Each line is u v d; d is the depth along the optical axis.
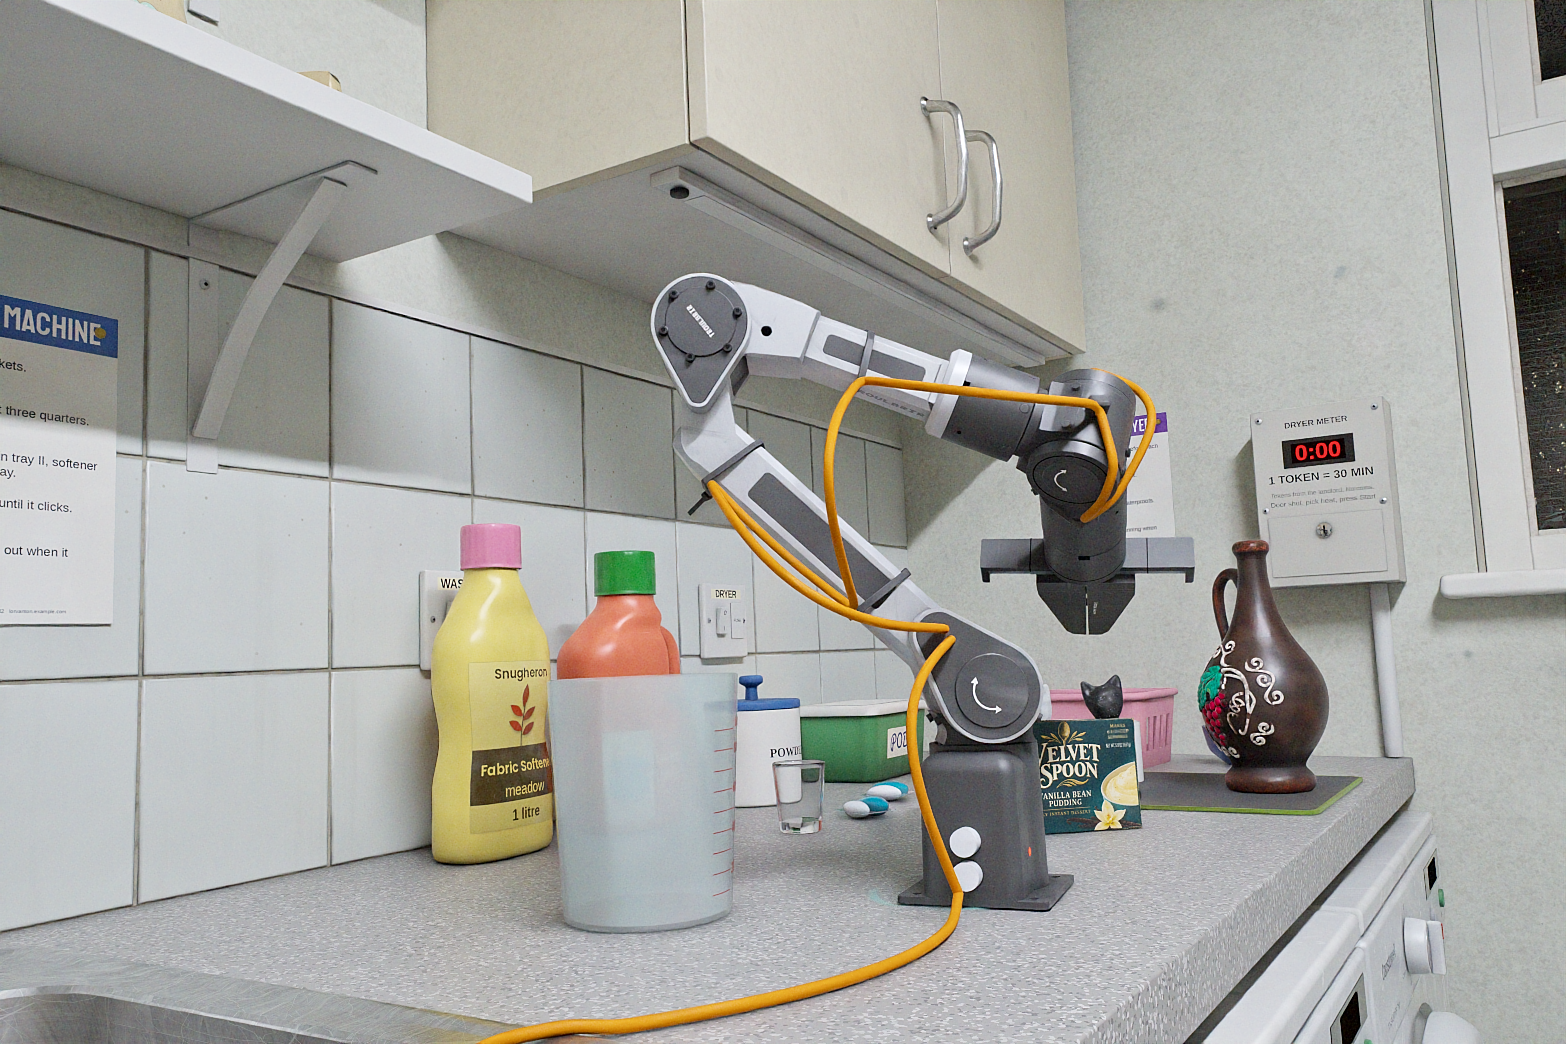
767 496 0.760
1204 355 1.648
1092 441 0.753
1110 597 0.909
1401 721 1.492
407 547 1.051
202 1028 0.558
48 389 0.810
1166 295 1.681
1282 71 1.621
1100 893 0.741
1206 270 1.655
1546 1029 1.396
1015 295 1.483
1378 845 1.226
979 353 1.671
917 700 0.674
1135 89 1.726
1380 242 1.543
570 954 0.638
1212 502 1.629
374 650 1.012
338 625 0.985
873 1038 0.480
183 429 0.889
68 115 0.738
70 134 0.764
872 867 0.858
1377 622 1.492
